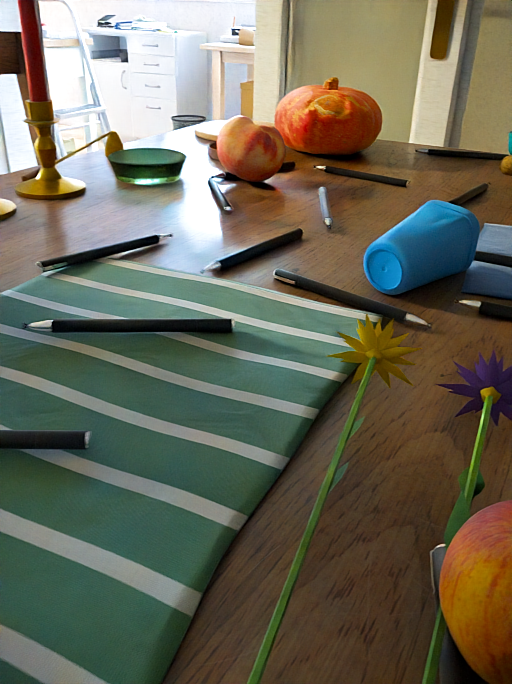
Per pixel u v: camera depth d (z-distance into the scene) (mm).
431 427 382
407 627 259
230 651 247
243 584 276
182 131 1215
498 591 206
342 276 590
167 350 453
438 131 1613
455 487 335
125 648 243
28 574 275
